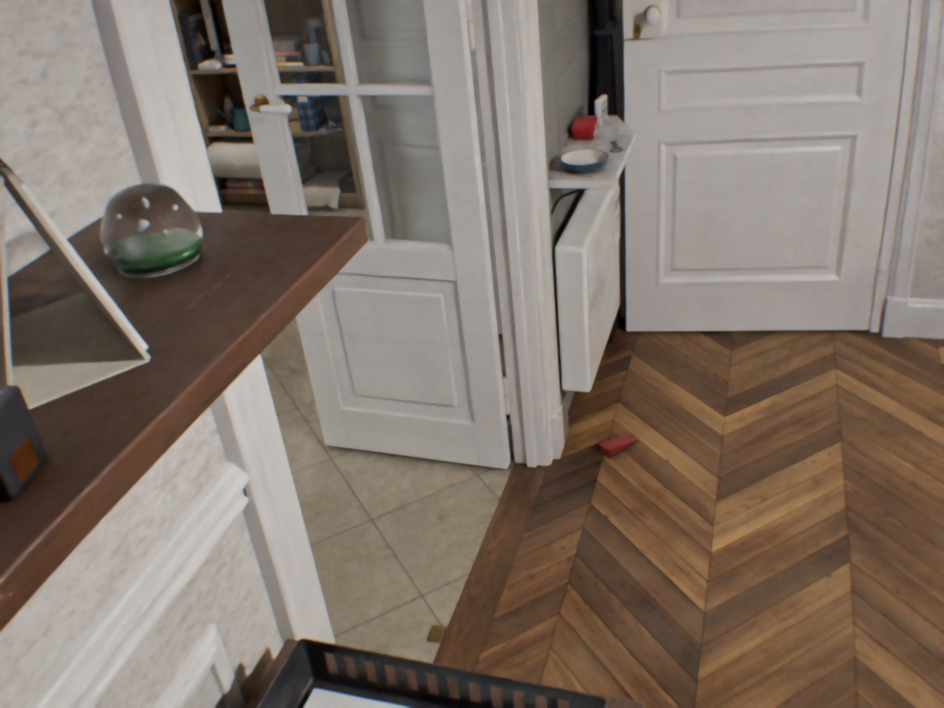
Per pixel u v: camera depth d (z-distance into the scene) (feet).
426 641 6.696
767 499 7.729
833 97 8.716
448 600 7.033
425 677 3.066
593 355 8.164
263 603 3.466
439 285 7.541
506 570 7.258
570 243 7.562
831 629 6.450
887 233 9.335
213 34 14.136
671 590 6.921
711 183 9.340
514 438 8.317
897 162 8.933
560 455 8.487
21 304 2.002
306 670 3.222
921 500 7.533
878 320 9.862
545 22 7.090
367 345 8.110
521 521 7.750
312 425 9.322
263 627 3.478
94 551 2.525
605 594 6.943
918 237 9.193
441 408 8.256
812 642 6.367
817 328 10.034
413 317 7.777
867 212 9.258
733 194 9.369
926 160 8.766
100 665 2.458
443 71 6.506
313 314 8.102
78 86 2.339
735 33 8.527
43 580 1.298
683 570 7.091
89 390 1.643
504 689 2.972
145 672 2.776
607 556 7.296
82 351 1.767
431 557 7.465
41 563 1.293
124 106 2.497
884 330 9.808
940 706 5.754
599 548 7.383
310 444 9.031
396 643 6.705
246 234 2.247
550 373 8.020
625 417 8.954
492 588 7.101
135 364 1.703
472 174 6.861
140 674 2.752
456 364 7.929
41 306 1.982
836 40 8.425
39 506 1.352
